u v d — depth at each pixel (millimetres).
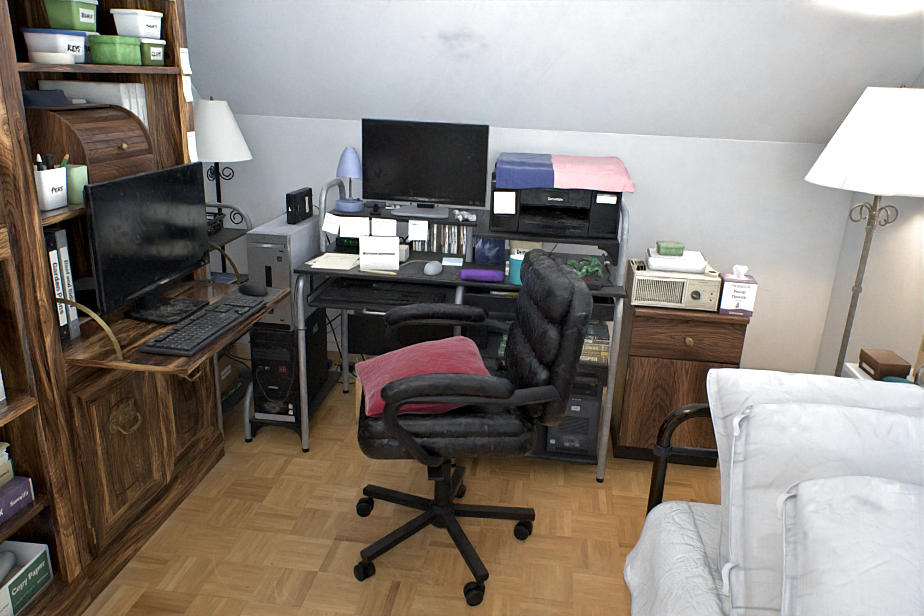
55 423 1754
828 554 936
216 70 3126
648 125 3150
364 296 2599
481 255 2679
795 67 2718
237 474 2579
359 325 3154
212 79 3189
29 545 1837
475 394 1759
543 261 1998
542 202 2464
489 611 1971
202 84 3232
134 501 2102
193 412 2417
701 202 3280
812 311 3375
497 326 2306
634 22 2596
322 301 2591
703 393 2584
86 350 1814
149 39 2090
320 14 2736
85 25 1998
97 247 1777
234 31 2879
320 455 2729
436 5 2626
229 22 2833
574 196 2443
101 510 1935
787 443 1185
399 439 1792
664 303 2516
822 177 2271
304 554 2169
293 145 3436
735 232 3304
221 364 2843
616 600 2033
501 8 2604
